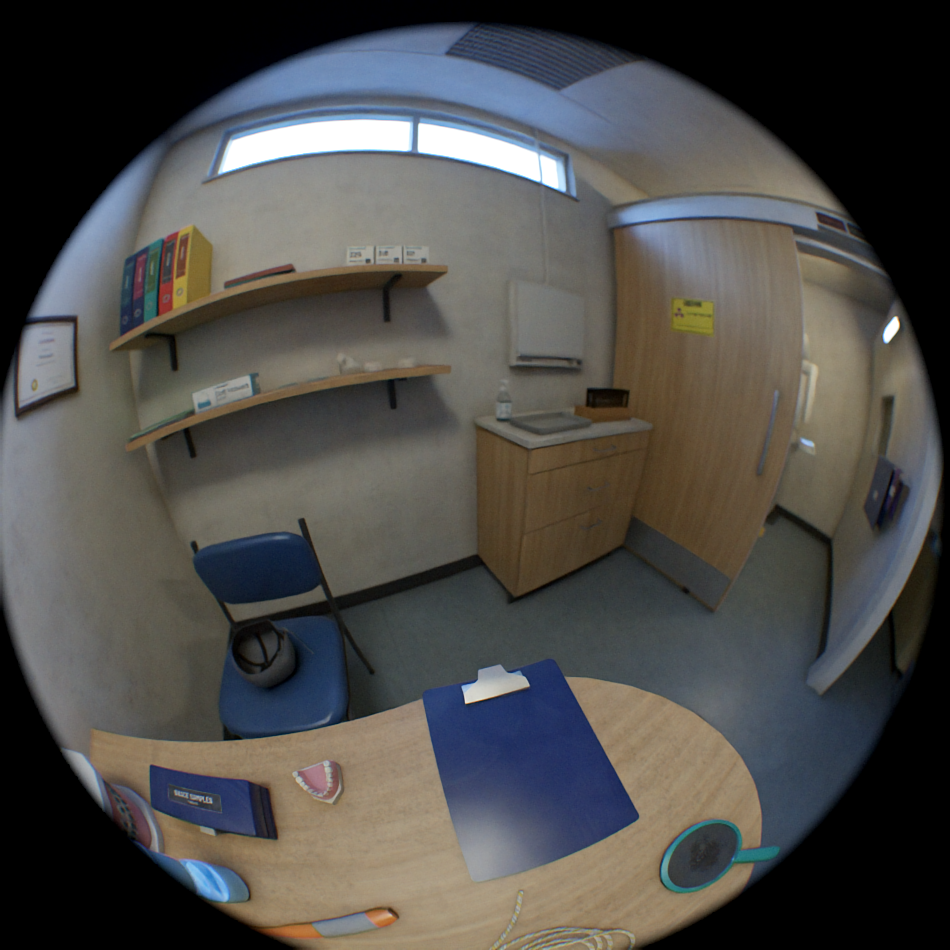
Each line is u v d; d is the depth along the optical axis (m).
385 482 1.284
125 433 0.531
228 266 0.582
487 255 1.005
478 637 1.317
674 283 0.988
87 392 0.281
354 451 1.160
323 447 1.090
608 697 0.366
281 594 0.764
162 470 0.756
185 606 0.789
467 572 1.732
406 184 0.701
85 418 0.292
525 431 1.117
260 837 0.115
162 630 0.578
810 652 0.719
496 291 1.106
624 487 1.431
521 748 0.310
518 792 0.250
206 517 0.935
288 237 0.642
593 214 1.055
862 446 0.864
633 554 1.789
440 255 0.933
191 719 0.502
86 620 0.221
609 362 1.575
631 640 1.209
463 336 1.147
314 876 0.099
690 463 1.280
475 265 1.010
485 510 1.489
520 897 0.100
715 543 1.208
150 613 0.542
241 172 0.345
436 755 0.304
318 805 0.210
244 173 0.357
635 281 1.188
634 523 1.736
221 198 0.380
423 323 1.050
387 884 0.117
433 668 1.167
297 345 0.872
